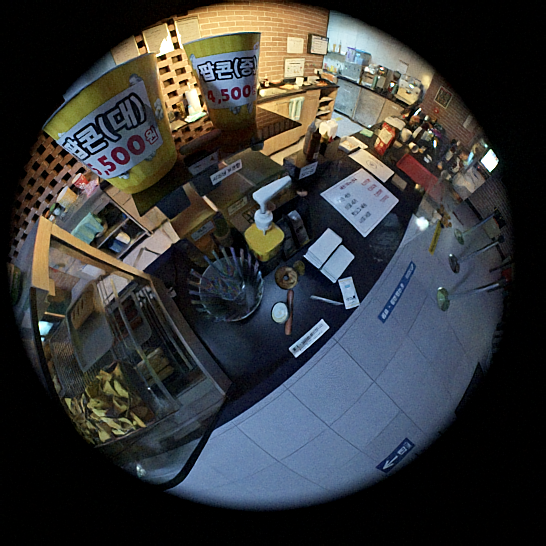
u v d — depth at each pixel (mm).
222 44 123
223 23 596
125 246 1557
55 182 766
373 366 1160
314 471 749
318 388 1134
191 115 1097
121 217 1342
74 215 838
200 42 114
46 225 151
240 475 760
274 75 1428
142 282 472
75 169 845
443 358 1046
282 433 978
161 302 473
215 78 180
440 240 1606
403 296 1382
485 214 1551
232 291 370
